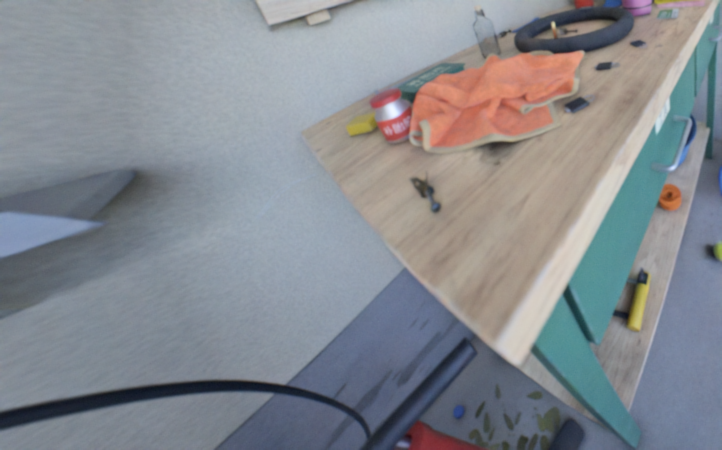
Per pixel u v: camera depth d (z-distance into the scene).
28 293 0.248
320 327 0.402
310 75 0.407
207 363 0.309
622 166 0.253
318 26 0.414
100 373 0.272
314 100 0.416
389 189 0.226
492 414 0.591
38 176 0.241
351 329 0.451
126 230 0.264
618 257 0.293
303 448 0.386
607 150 0.251
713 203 1.174
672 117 0.469
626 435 0.431
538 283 0.151
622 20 0.540
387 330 0.526
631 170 0.307
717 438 0.528
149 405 0.291
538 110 0.323
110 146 0.254
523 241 0.175
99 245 0.258
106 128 0.252
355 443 0.444
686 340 0.743
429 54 0.632
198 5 0.280
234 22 0.305
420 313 0.612
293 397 0.369
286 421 0.366
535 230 0.182
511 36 0.670
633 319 0.624
